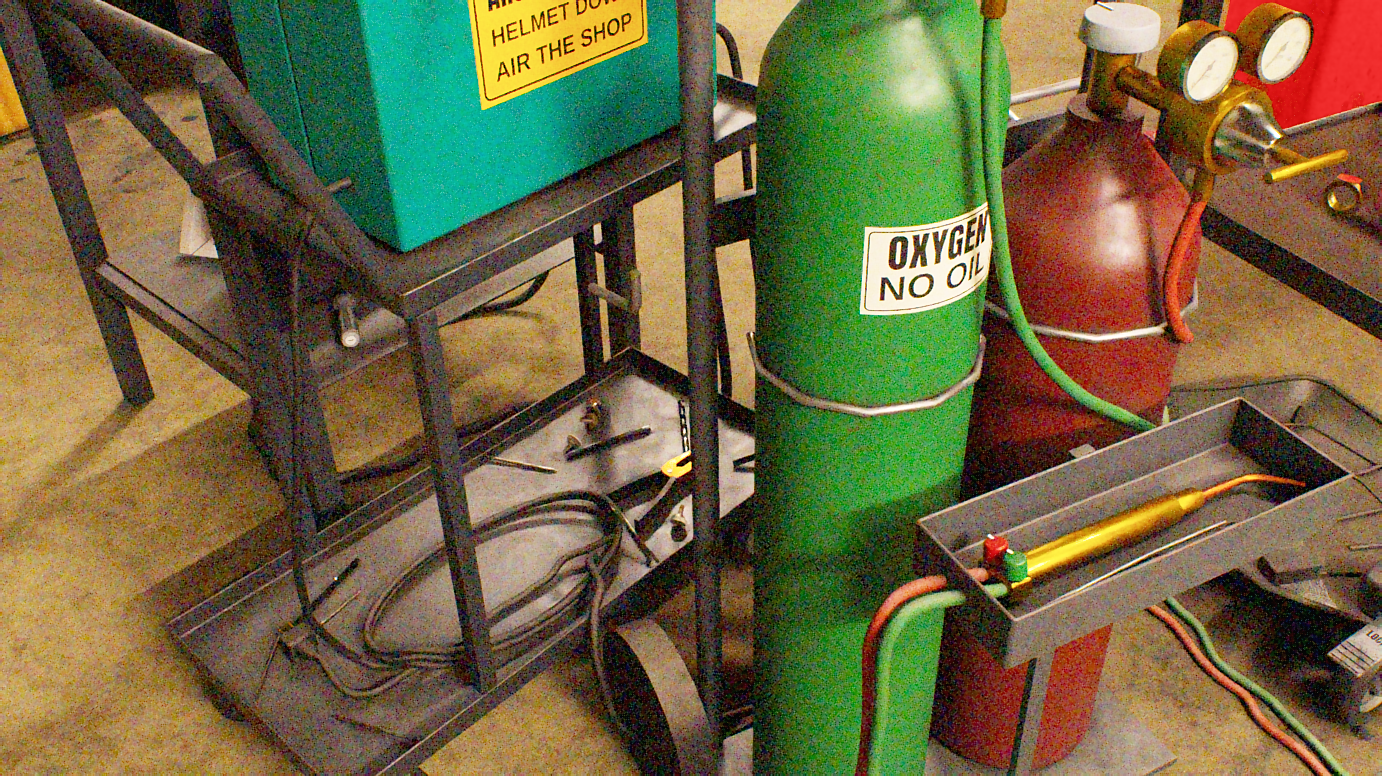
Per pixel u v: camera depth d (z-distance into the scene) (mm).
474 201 1143
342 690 1360
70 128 2864
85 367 2111
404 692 1371
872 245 893
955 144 859
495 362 2094
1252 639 1578
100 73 1104
